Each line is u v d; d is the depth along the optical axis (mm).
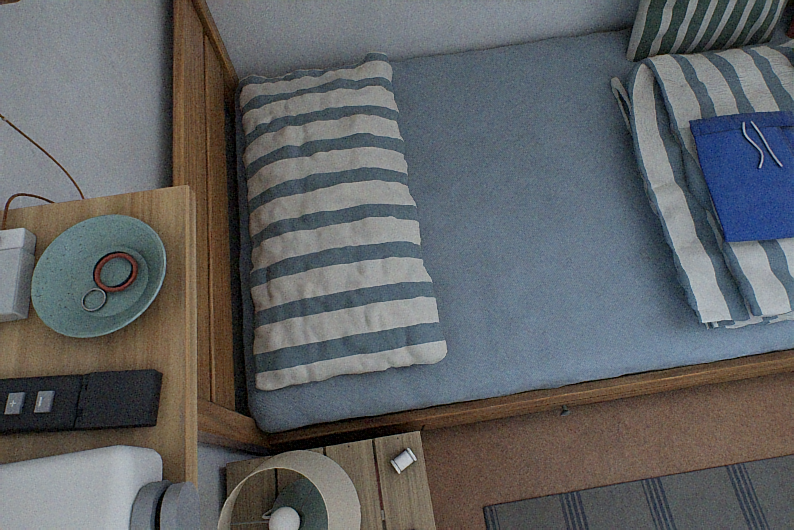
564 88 1370
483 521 1405
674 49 1364
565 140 1308
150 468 367
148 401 404
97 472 336
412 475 1007
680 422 1494
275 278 1084
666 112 1238
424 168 1286
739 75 1230
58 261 451
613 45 1420
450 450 1475
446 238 1209
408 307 1056
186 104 1002
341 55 1440
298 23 1322
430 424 1337
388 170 1168
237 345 1289
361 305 1048
